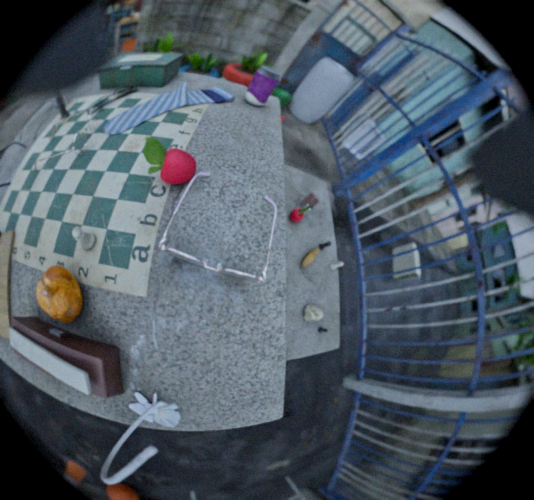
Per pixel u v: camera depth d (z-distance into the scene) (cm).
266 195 28.5
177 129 25.0
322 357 105.4
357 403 88.9
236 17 65.3
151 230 19.6
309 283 63.8
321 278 67.0
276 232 27.9
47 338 6.0
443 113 47.7
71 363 6.9
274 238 27.5
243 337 21.2
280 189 31.0
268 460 62.5
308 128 184.2
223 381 18.2
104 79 15.4
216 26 74.3
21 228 7.6
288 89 174.8
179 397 15.1
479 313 36.4
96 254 15.3
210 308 20.6
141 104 22.2
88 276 14.1
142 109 22.1
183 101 25.9
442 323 57.1
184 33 73.9
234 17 65.0
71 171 14.3
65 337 8.8
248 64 116.6
